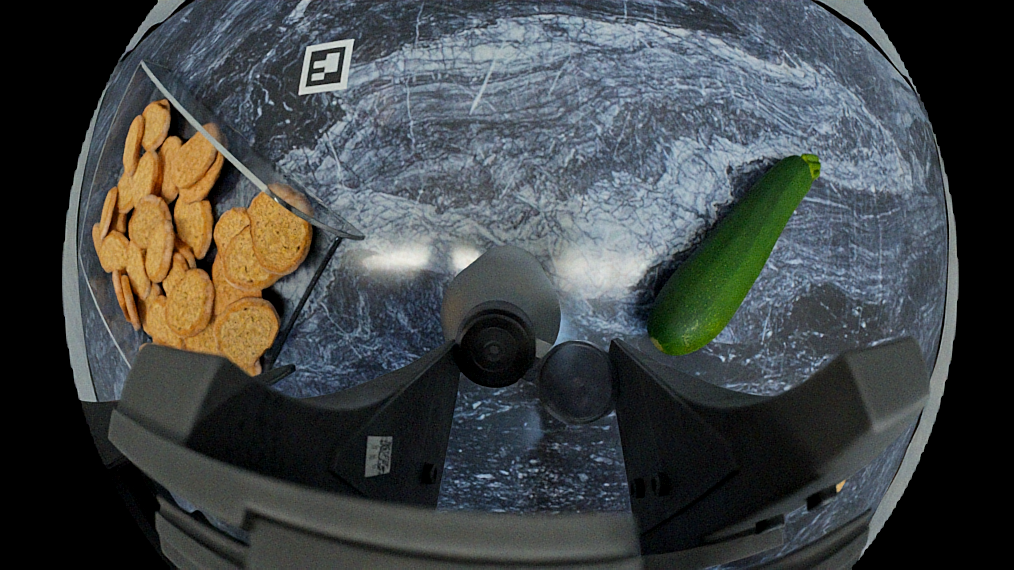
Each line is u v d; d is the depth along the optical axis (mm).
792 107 255
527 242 276
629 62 256
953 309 233
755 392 288
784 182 230
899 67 217
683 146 264
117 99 259
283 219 247
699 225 271
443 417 121
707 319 226
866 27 219
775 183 233
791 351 282
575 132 265
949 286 257
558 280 279
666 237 273
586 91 261
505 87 262
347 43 258
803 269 273
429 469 98
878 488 309
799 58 247
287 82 262
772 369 285
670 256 275
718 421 58
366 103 265
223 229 245
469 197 273
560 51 257
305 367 293
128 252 256
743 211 239
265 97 264
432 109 265
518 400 291
